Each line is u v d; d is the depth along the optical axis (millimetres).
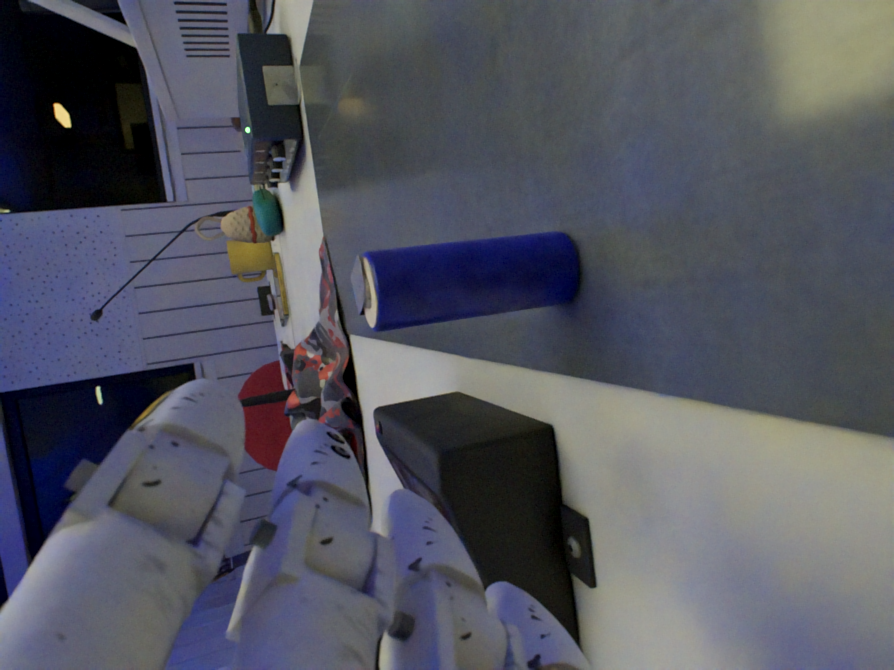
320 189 508
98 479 55
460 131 197
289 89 566
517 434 169
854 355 80
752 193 91
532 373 180
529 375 182
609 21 117
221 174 2766
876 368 77
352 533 72
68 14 1044
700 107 98
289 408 605
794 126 83
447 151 211
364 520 79
